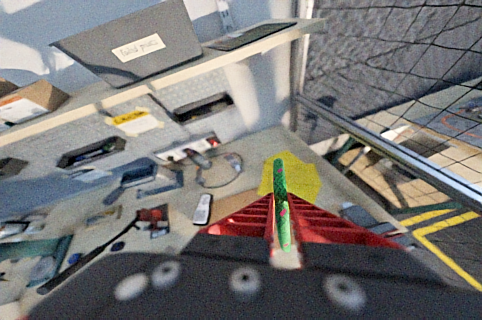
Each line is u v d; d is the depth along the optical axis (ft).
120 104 1.644
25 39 1.109
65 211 2.774
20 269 2.206
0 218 2.786
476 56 2.760
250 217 0.273
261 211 0.304
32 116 1.047
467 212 3.450
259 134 2.858
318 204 1.795
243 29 1.346
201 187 2.377
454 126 2.383
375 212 1.605
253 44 0.948
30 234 2.611
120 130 1.924
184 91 1.729
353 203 1.711
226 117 2.268
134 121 1.870
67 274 1.040
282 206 0.410
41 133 1.663
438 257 3.108
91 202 2.762
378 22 1.713
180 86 1.667
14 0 0.960
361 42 1.861
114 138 1.990
